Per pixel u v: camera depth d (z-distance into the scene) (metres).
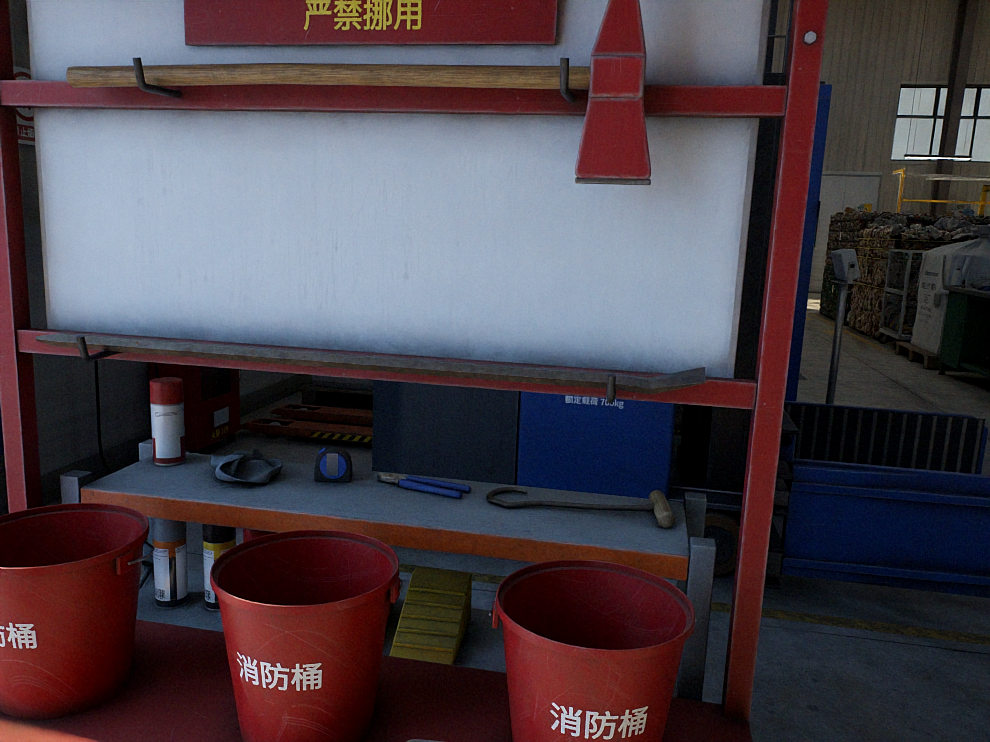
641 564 1.321
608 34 1.084
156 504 1.484
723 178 1.182
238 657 1.109
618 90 1.090
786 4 21.580
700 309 1.221
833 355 4.546
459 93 1.198
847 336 10.517
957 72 20.578
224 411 4.260
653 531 1.403
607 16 1.080
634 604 1.203
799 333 4.658
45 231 1.417
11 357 1.427
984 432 3.551
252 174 1.323
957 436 3.574
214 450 4.282
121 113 1.349
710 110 1.134
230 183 1.333
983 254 7.851
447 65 1.139
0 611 1.154
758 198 2.788
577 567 1.231
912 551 2.709
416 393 3.044
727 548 2.920
